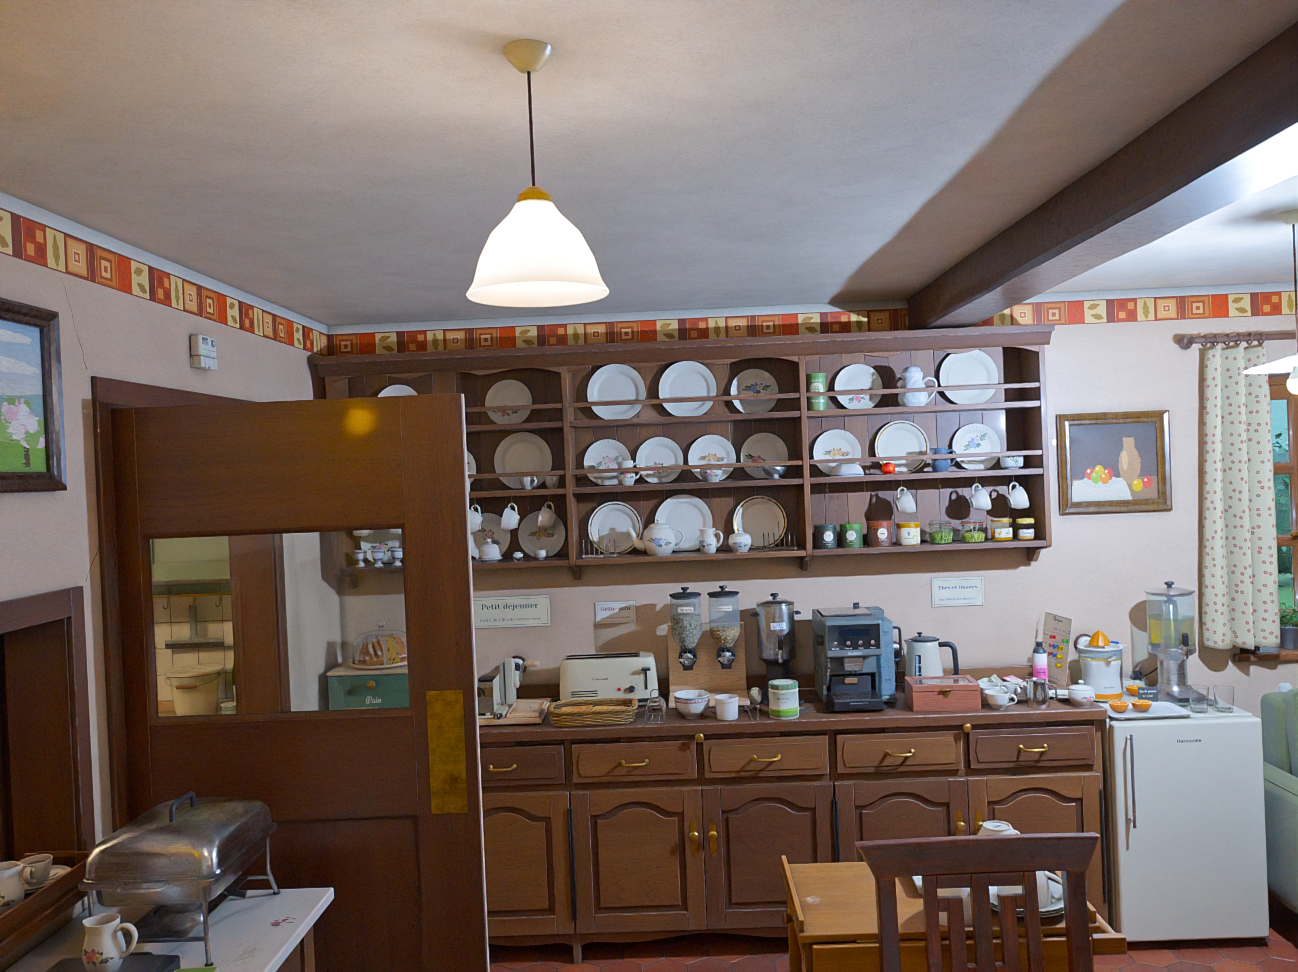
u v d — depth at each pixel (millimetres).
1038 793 3829
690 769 3845
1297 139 1765
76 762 2444
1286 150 1828
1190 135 1987
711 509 4359
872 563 4361
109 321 2684
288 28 1511
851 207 2720
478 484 4378
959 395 4312
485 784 3861
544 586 4390
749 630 4374
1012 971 2092
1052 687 4077
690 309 4356
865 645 3910
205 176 2211
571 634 4390
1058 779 3816
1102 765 3896
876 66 1753
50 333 2393
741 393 4337
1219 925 3777
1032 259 2865
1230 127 1848
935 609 4357
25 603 2268
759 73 1762
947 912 2117
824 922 2310
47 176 2164
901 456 4125
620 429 4363
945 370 4312
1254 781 3769
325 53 1604
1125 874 3782
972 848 2123
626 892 3856
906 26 1596
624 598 4383
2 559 2218
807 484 4129
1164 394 4329
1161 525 4335
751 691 4106
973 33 1633
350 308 3969
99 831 2540
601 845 3856
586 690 4137
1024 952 2224
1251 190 2113
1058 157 2340
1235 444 4193
